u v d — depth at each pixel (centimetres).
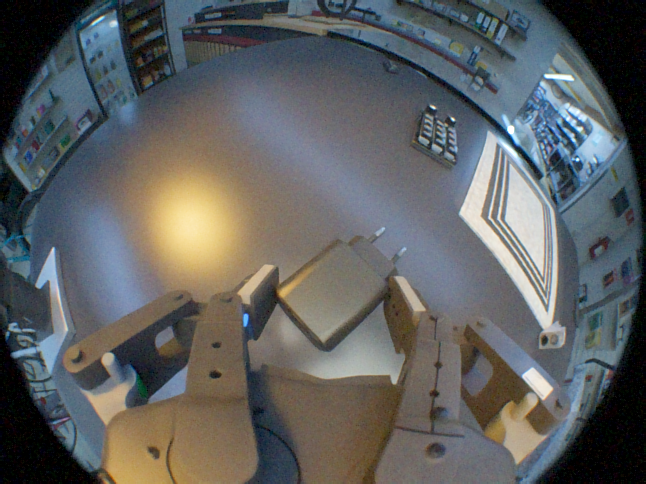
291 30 66.6
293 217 20.2
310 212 20.7
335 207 21.2
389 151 26.0
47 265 10.6
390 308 9.6
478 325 5.4
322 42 49.6
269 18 70.7
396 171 24.6
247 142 23.9
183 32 116.0
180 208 19.3
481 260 21.0
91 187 18.8
